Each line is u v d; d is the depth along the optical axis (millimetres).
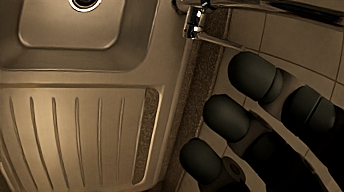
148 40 302
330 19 96
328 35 155
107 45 400
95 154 324
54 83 227
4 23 170
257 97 82
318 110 57
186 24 270
